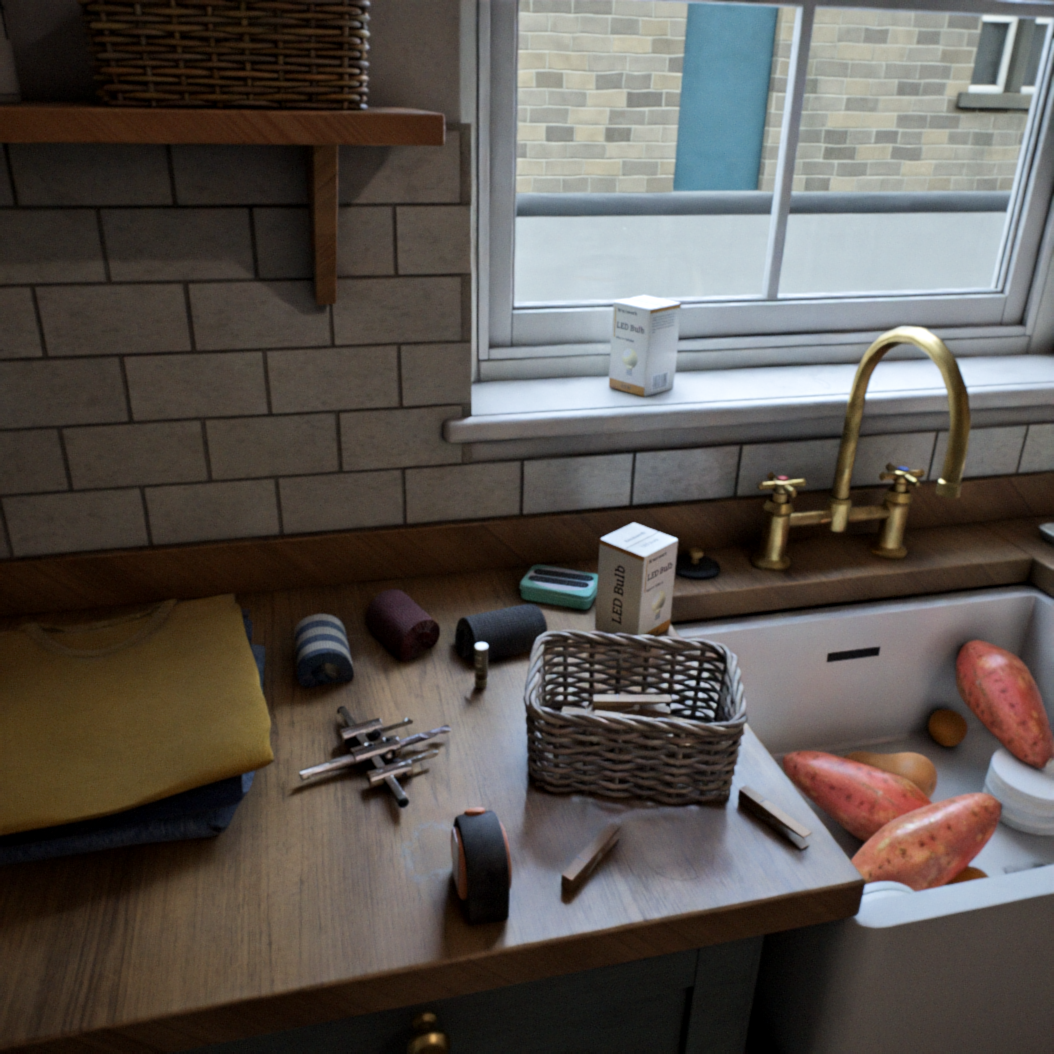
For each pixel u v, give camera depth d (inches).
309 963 27.27
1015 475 56.10
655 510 50.69
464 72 45.69
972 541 54.15
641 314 48.50
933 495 54.86
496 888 28.05
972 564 51.64
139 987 26.43
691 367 55.03
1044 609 51.44
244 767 31.38
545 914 29.06
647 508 50.61
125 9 29.95
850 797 45.12
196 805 30.63
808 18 49.56
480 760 35.65
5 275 38.94
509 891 28.28
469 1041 31.04
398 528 47.67
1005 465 55.73
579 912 29.15
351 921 28.67
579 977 30.61
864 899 37.96
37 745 32.27
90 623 40.09
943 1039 34.73
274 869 30.50
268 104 31.95
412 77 40.04
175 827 30.48
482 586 48.10
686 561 50.23
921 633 51.13
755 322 55.48
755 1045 37.57
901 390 52.40
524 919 28.86
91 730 33.20
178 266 40.41
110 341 40.96
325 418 44.68
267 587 47.04
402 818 32.74
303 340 42.93
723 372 54.81
